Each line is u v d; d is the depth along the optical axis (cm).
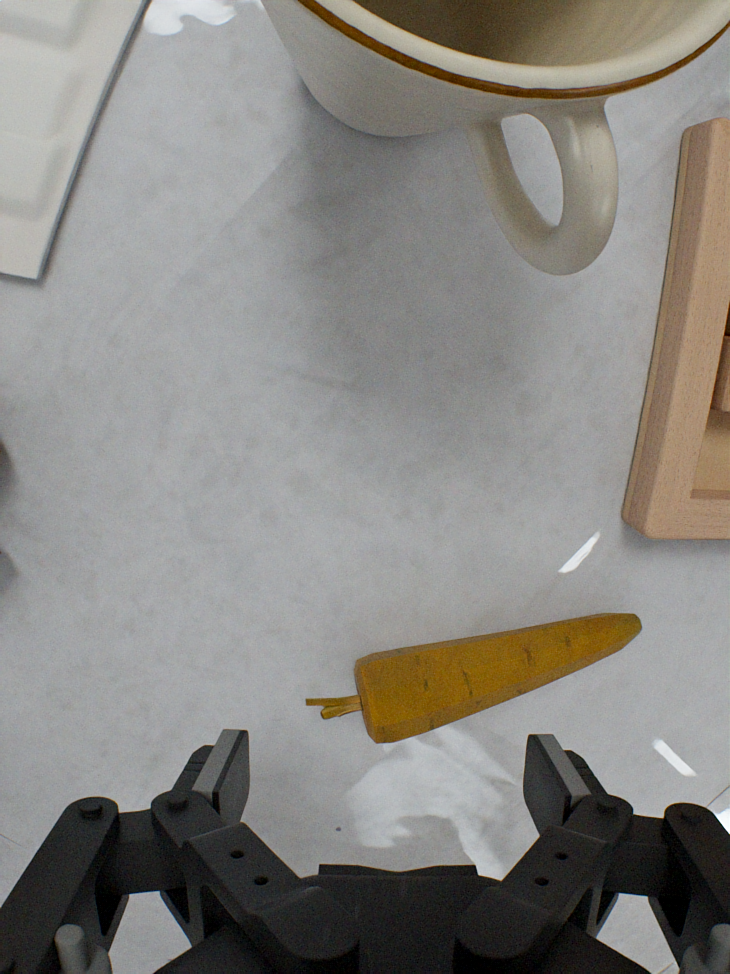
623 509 23.3
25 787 23.6
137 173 17.1
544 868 10.1
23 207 16.2
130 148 16.8
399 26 16.1
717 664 27.3
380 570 22.7
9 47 14.6
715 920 9.4
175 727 23.6
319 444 20.8
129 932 27.4
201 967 8.2
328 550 22.1
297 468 21.0
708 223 18.4
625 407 22.2
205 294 18.6
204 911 10.5
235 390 19.8
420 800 26.9
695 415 20.6
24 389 18.6
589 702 26.6
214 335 19.1
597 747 27.7
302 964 7.7
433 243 19.2
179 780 14.6
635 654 26.1
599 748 27.7
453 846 28.4
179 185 17.4
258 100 17.0
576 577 24.2
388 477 21.6
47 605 21.1
